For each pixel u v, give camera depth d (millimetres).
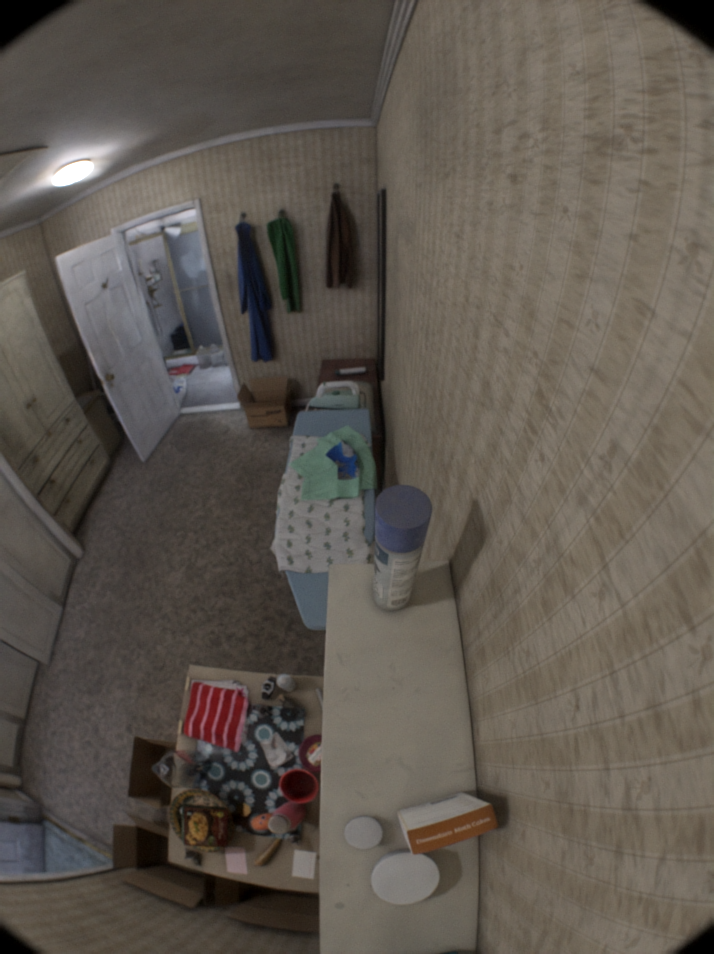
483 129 234
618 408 161
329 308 2578
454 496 561
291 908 648
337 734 401
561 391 225
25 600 1426
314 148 1593
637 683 127
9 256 1343
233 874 514
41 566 1655
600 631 172
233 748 811
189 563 2103
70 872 360
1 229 1086
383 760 373
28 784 855
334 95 954
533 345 260
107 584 1961
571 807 143
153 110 662
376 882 230
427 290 677
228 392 3570
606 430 175
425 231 624
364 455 1441
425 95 385
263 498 2486
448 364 561
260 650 1719
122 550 2162
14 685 1186
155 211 1800
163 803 851
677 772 72
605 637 166
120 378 2338
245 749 821
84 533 2263
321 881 242
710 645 83
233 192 1800
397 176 916
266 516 2369
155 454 2897
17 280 1271
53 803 840
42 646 1473
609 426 172
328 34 370
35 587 1553
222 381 3766
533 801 195
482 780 322
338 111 1232
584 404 197
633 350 140
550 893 105
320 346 2841
